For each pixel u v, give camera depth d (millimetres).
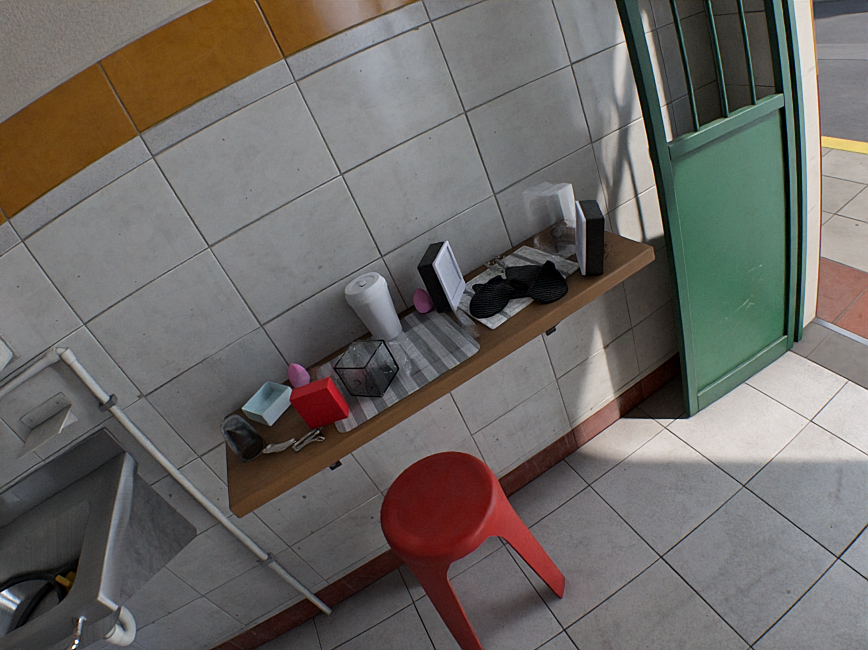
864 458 1124
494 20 968
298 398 859
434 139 1021
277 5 804
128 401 964
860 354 1384
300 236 988
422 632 1271
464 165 1070
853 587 900
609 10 1056
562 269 1016
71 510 885
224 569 1225
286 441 902
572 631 1125
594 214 901
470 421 1360
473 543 990
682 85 1219
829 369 1402
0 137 693
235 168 889
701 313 1320
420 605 1344
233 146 872
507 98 1047
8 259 769
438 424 1318
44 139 728
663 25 1127
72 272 831
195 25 764
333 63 886
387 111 960
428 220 1086
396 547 1031
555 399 1463
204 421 1051
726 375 1473
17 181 732
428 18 918
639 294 1441
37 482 921
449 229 1115
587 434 1591
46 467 920
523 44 1012
